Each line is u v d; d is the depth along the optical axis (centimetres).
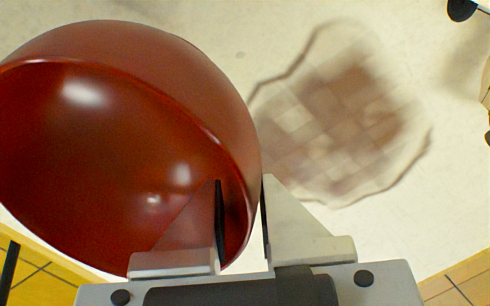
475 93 34.2
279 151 35.4
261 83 31.3
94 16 26.9
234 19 28.2
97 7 26.6
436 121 35.5
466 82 33.4
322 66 31.1
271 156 35.6
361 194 39.7
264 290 14.3
